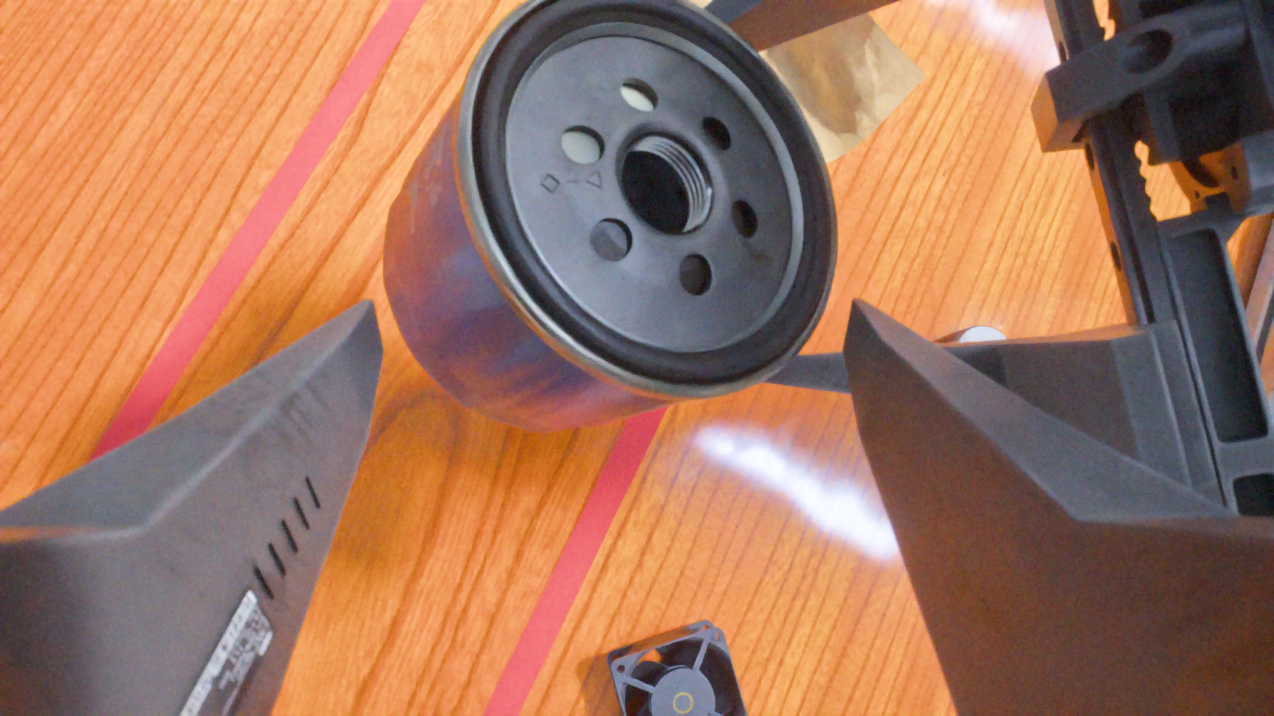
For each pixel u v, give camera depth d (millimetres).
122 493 77
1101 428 127
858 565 442
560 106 138
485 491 423
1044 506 79
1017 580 85
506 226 122
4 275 410
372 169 447
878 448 116
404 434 422
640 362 129
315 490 105
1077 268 494
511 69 129
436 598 409
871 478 452
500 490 424
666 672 397
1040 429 89
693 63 158
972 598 94
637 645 412
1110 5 139
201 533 81
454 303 142
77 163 426
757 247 154
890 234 481
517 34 132
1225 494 139
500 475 425
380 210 443
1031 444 87
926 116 500
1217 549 59
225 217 431
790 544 439
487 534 419
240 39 450
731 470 442
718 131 161
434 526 416
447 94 461
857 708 427
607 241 139
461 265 133
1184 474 120
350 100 452
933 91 504
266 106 445
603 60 146
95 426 403
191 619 81
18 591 59
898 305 474
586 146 140
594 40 146
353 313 118
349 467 115
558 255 132
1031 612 83
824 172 164
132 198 426
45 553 62
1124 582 69
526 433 431
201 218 429
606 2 143
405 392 427
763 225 156
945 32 513
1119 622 70
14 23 435
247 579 91
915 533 107
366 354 120
